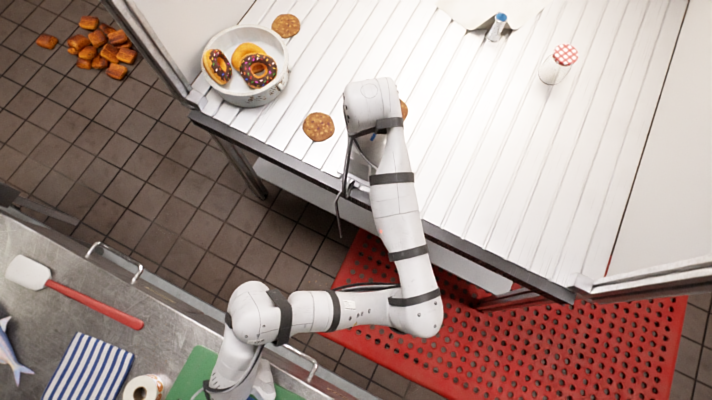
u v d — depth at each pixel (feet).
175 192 6.349
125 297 2.897
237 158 4.814
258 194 6.022
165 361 2.756
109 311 2.837
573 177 3.407
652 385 5.425
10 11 7.531
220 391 2.095
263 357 2.828
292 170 3.542
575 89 3.699
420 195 3.346
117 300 2.889
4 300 2.885
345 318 2.223
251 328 1.921
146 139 6.657
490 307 5.198
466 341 5.599
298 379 2.726
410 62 3.789
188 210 6.251
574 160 3.460
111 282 2.932
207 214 6.232
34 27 7.411
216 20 3.628
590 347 5.581
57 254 2.998
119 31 7.070
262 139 3.511
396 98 2.404
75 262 2.979
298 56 3.806
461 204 3.322
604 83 3.722
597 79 3.783
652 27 3.942
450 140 3.518
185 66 3.526
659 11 4.008
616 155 3.478
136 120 6.775
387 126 2.414
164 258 6.007
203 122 3.576
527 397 5.368
